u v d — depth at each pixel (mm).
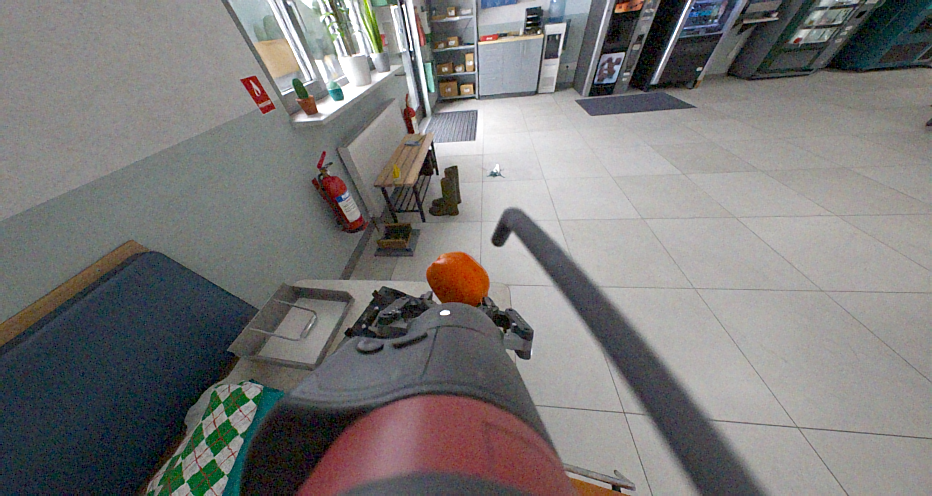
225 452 398
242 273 941
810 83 3486
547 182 2281
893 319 1136
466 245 1776
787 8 3321
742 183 1982
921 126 2345
